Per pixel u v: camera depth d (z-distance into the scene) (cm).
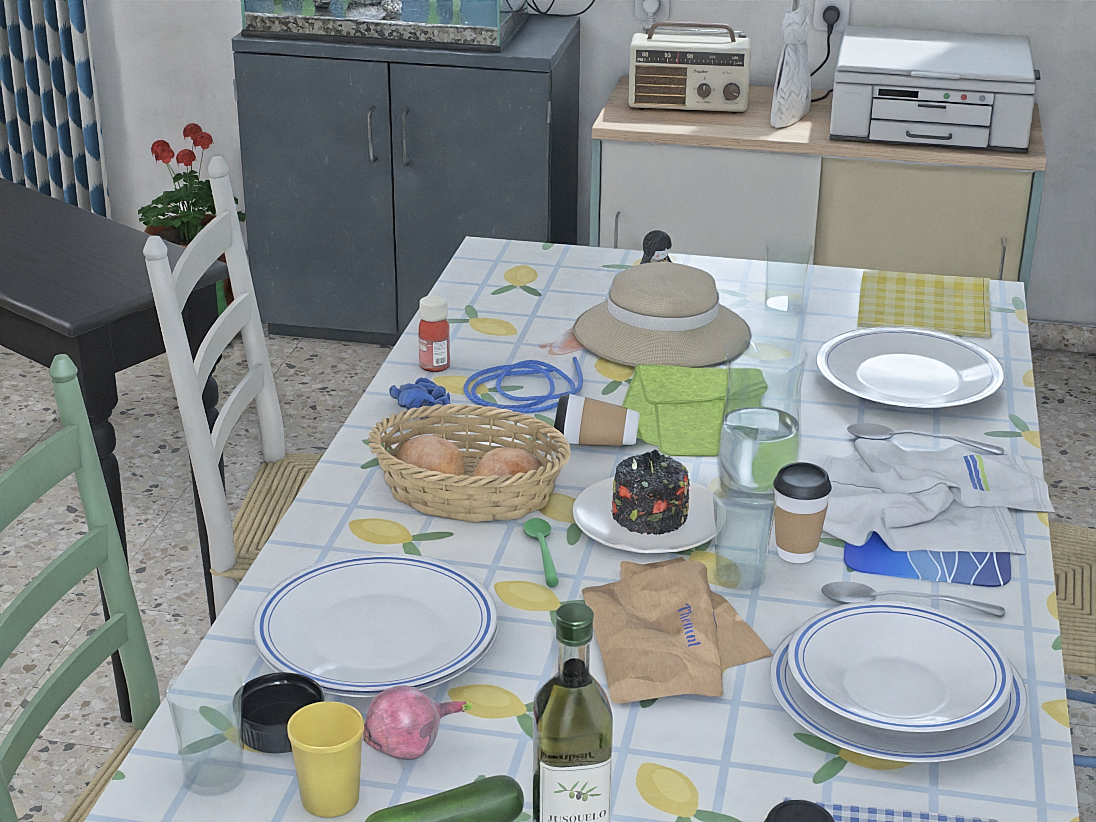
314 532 209.0
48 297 267.3
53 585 204.3
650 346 249.9
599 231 401.4
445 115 397.0
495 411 222.4
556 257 285.9
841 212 389.3
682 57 392.1
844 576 201.4
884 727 169.1
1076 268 424.1
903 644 185.3
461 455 218.3
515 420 221.5
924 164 378.1
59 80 444.0
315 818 163.6
